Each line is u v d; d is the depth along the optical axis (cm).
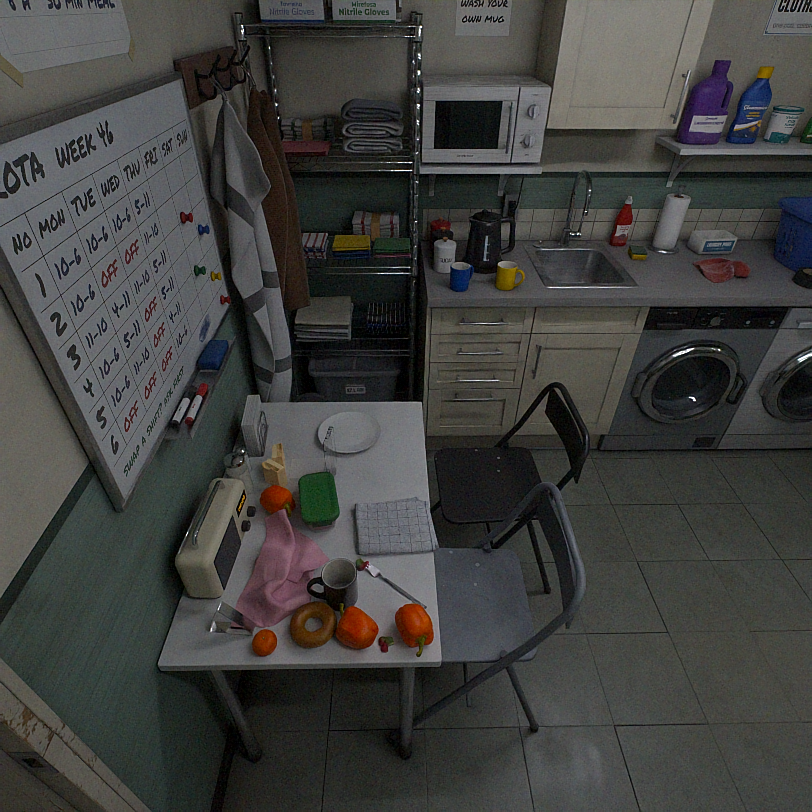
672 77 185.6
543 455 263.6
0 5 66.4
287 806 148.3
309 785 152.3
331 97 213.6
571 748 160.1
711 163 232.0
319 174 231.9
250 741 147.8
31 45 72.1
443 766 156.2
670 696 172.3
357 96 213.6
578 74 185.0
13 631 67.9
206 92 134.6
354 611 109.7
